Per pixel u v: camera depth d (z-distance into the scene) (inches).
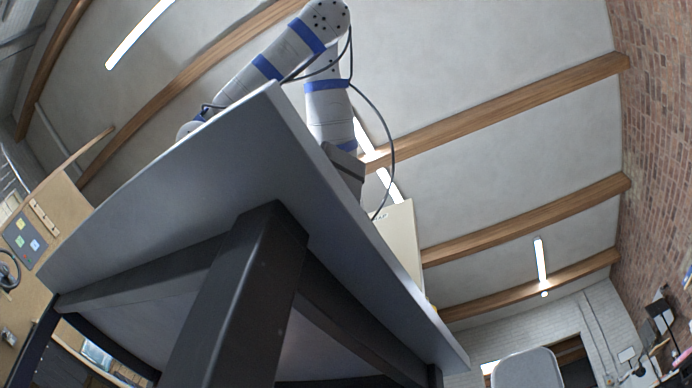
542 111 98.01
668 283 81.75
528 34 83.81
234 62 92.46
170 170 7.32
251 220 7.23
